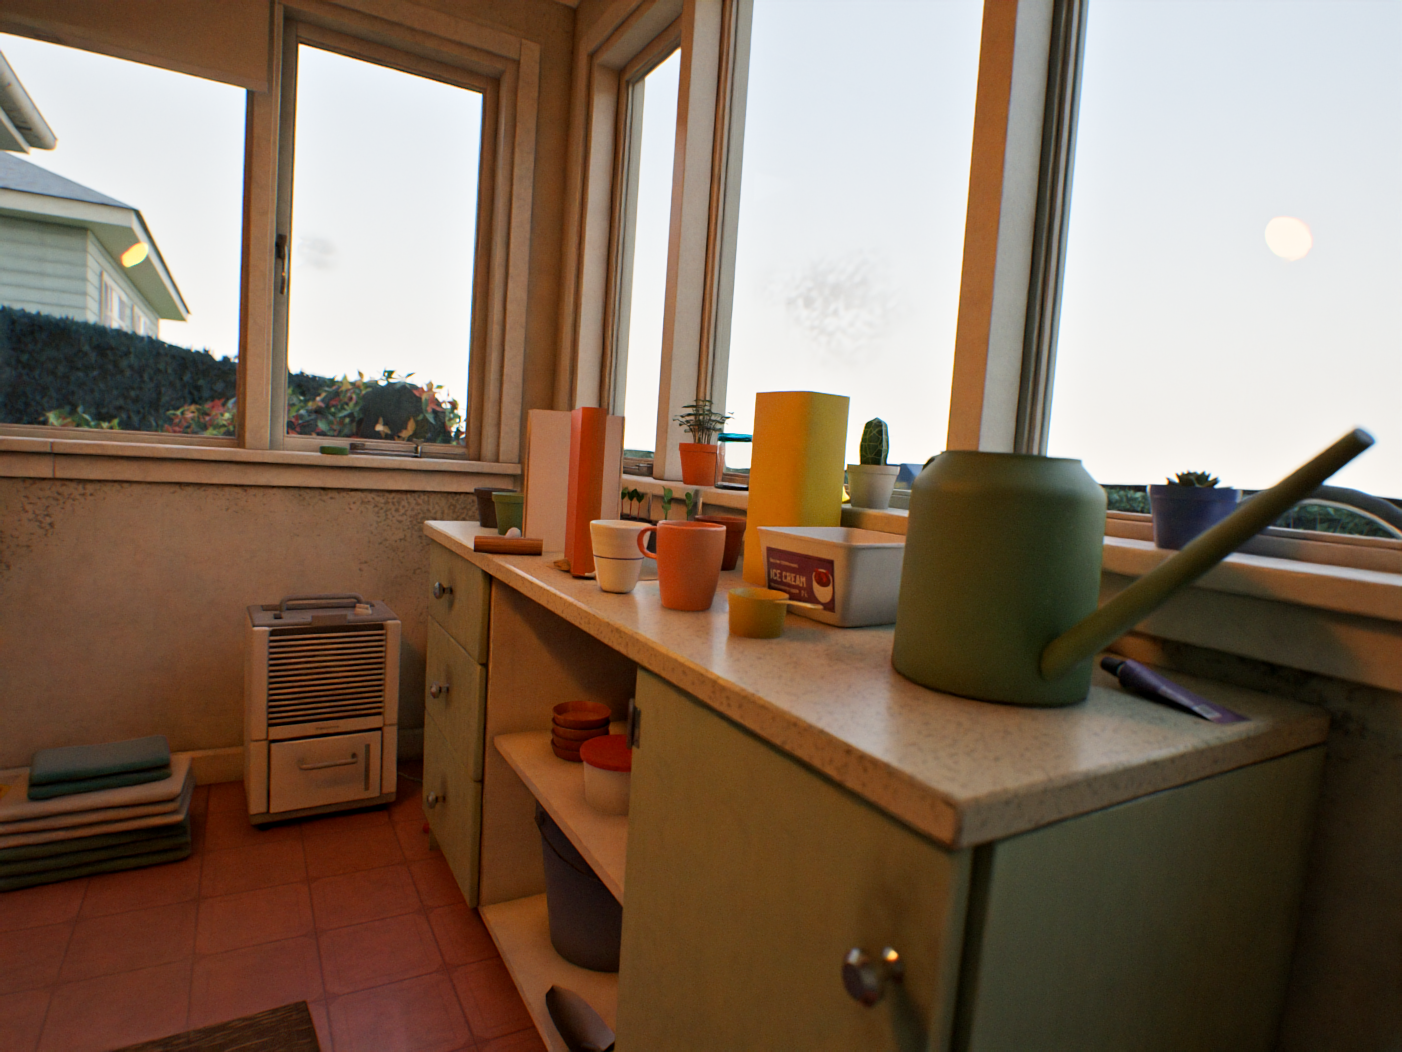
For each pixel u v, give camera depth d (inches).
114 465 73.25
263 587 81.35
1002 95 38.77
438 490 88.59
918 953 18.70
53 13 66.54
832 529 41.46
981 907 18.05
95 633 74.44
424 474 87.62
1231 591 27.77
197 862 65.53
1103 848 20.02
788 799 23.29
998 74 38.99
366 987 52.16
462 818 57.19
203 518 77.96
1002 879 18.02
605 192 87.17
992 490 24.38
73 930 55.28
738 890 25.52
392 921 59.67
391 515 86.97
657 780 30.57
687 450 63.44
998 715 23.49
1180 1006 23.22
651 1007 30.75
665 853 29.92
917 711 23.40
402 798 80.47
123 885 61.32
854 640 32.48
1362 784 25.60
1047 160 39.82
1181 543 30.40
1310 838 26.62
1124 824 20.40
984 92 39.74
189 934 56.07
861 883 20.48
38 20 66.08
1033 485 24.11
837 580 34.13
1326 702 26.57
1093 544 24.75
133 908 58.50
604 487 54.00
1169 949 22.44
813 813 22.26
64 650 73.34
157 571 76.47
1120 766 20.08
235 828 71.68
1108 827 20.02
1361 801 25.61
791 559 36.52
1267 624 27.65
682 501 65.19
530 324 92.38
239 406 81.33
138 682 76.64
